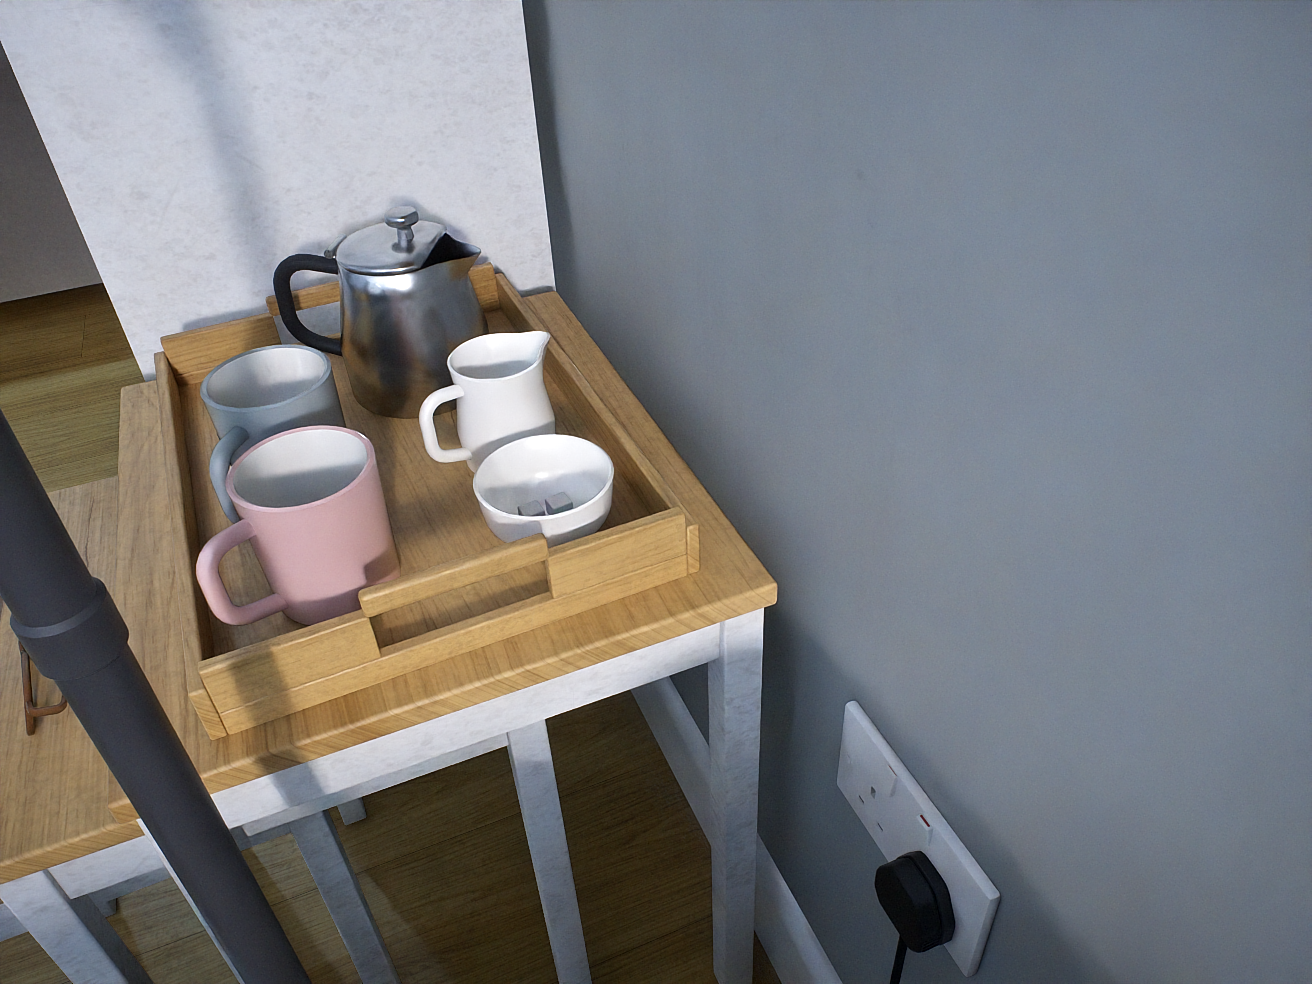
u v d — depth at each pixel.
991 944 0.547
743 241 0.598
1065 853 0.455
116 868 0.588
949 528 0.472
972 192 0.390
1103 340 0.347
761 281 0.590
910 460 0.488
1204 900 0.376
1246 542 0.313
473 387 0.632
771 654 0.751
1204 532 0.328
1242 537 0.314
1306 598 0.298
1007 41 0.351
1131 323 0.333
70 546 0.279
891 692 0.578
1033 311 0.376
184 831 0.345
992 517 0.437
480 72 0.844
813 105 0.482
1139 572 0.361
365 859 1.046
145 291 0.838
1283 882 0.337
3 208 1.890
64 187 0.772
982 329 0.408
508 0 0.820
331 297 0.811
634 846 1.044
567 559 0.559
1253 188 0.278
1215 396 0.309
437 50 0.821
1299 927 0.336
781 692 0.753
